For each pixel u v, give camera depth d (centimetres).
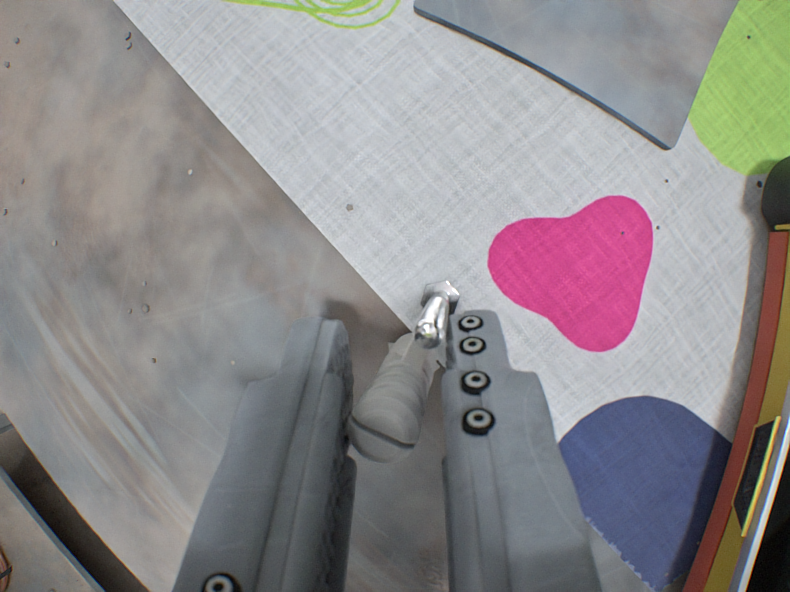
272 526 5.8
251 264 16.4
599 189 14.7
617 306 15.0
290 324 16.5
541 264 15.2
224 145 16.1
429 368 13.2
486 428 7.0
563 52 13.8
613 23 13.5
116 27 16.2
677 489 15.3
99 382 17.8
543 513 5.6
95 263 17.3
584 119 14.5
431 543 16.7
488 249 15.3
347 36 15.1
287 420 7.5
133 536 18.6
